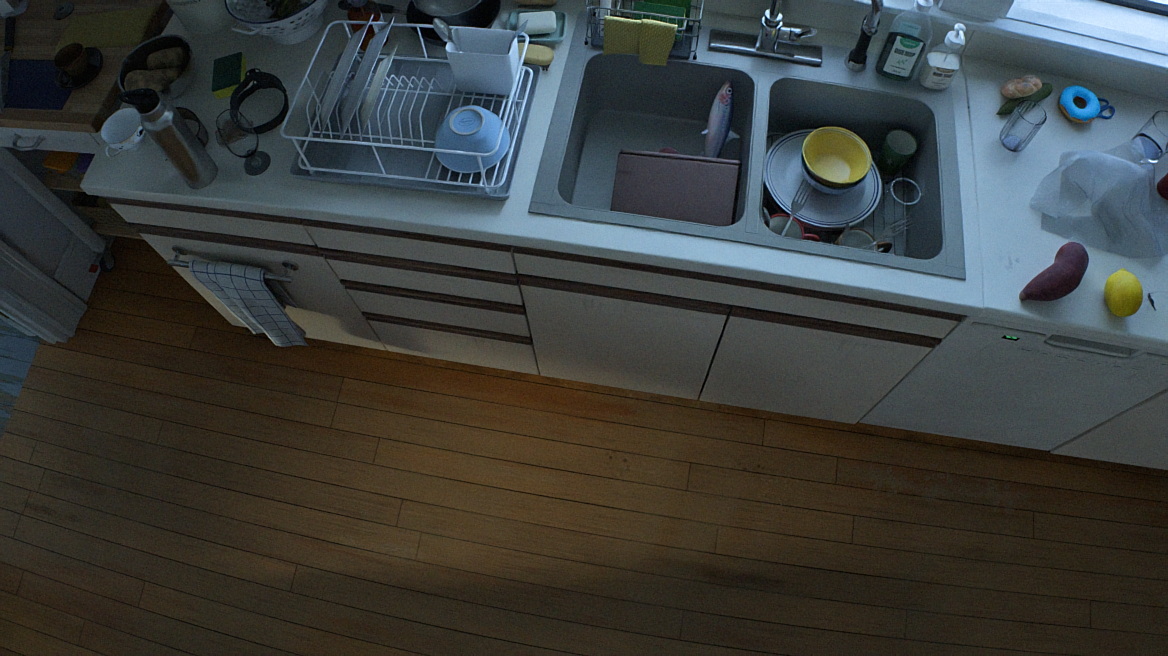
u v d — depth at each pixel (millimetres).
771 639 1955
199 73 1586
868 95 1521
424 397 2245
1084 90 1466
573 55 1555
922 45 1406
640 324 1702
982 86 1517
